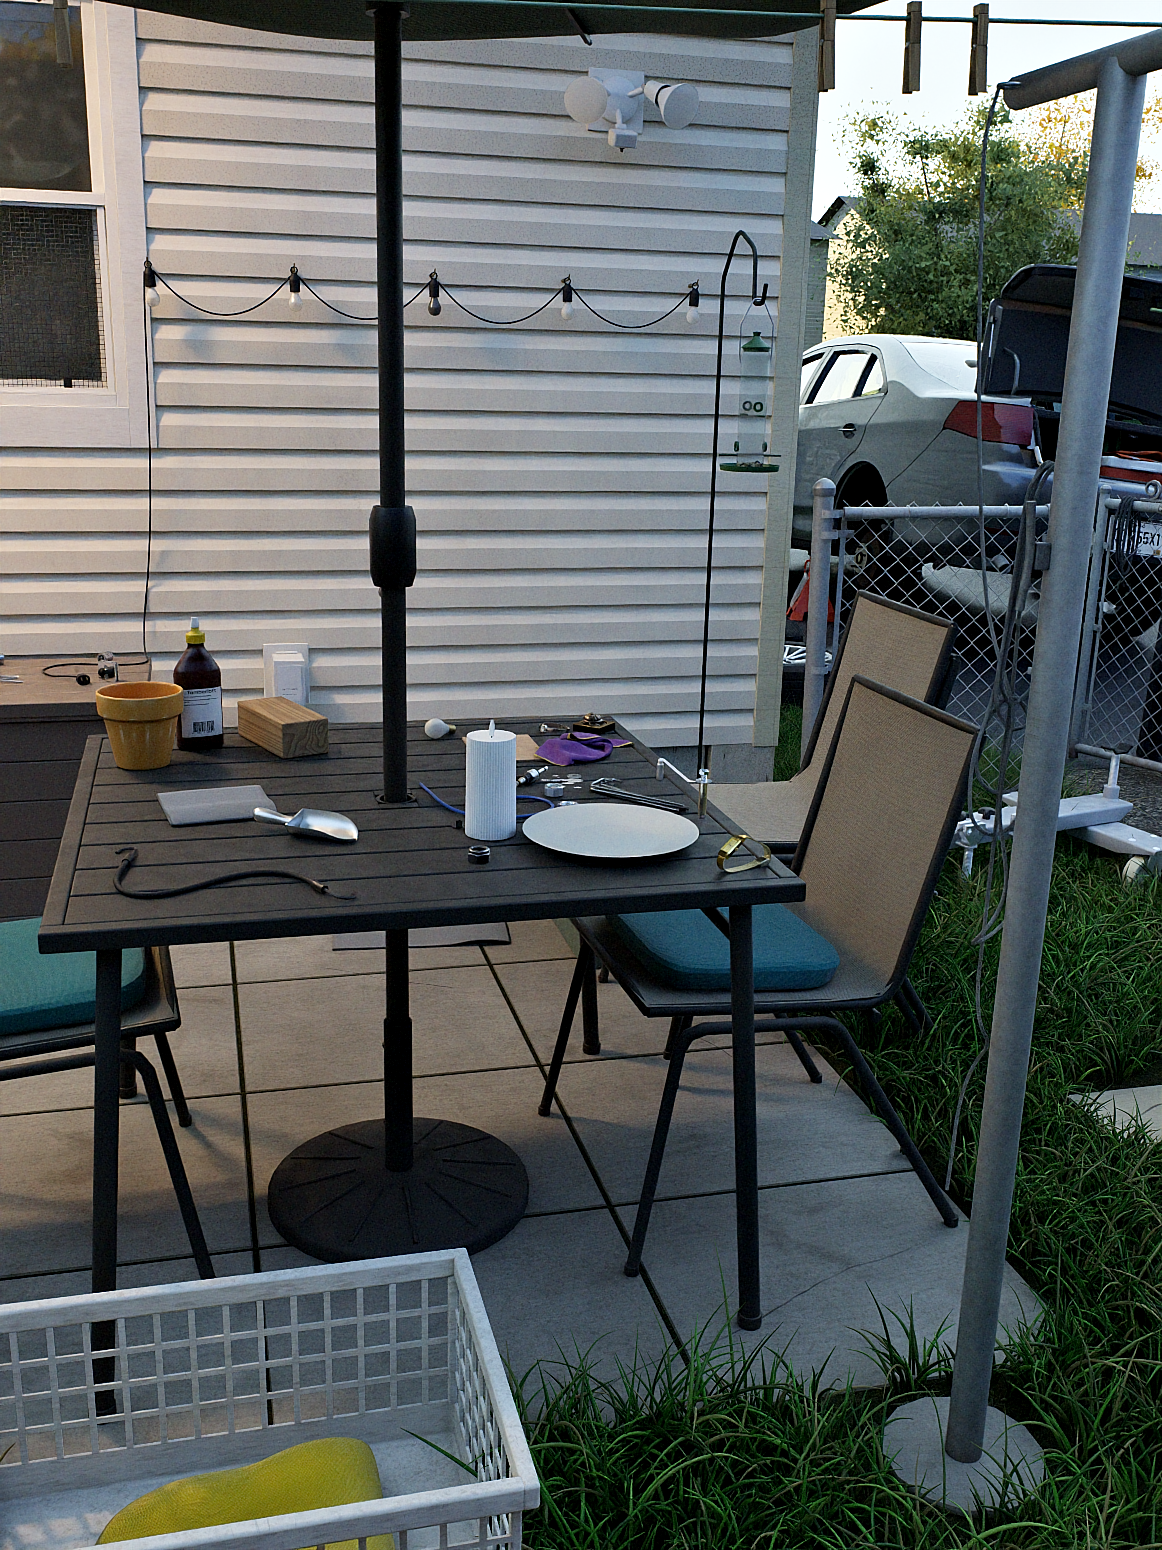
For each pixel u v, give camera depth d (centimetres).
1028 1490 176.3
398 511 221.4
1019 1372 211.7
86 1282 230.4
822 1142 277.6
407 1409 196.3
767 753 477.8
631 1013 330.5
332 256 403.8
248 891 194.3
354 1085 294.7
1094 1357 213.1
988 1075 182.3
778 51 419.0
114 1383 184.5
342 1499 177.9
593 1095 293.2
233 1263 236.1
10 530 402.7
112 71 378.2
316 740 260.3
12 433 395.8
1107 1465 182.9
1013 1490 184.0
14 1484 184.9
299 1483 180.2
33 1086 291.1
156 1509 179.8
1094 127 152.4
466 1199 247.7
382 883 198.5
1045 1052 301.3
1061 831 434.3
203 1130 276.1
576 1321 224.1
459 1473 192.1
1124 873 411.3
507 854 211.4
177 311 398.0
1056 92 160.9
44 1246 239.2
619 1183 262.0
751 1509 178.4
